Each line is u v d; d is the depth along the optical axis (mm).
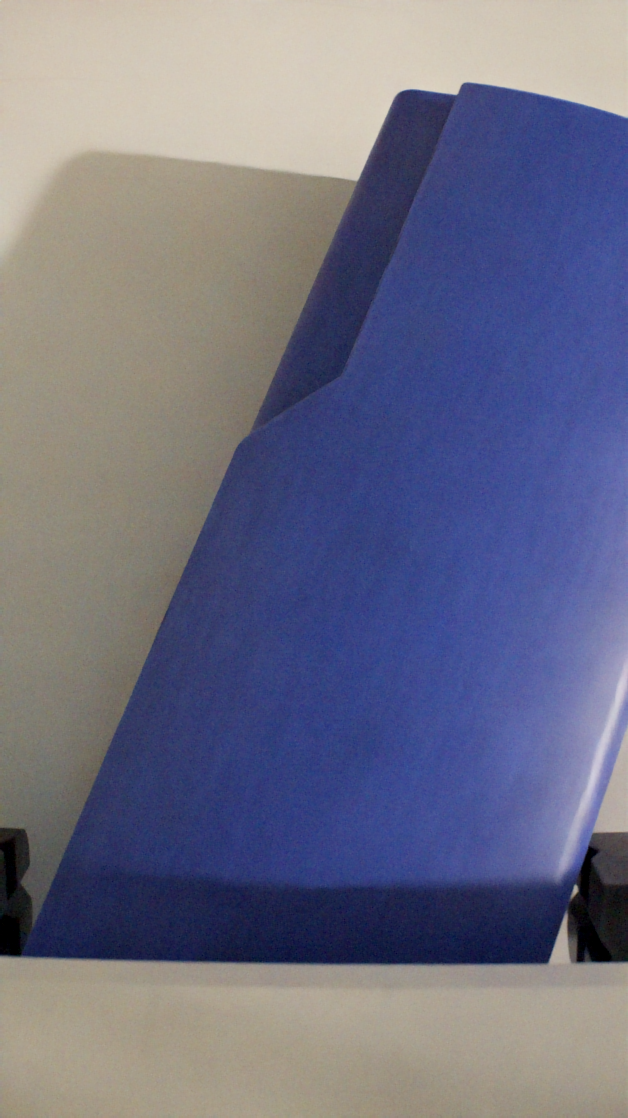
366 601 127
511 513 129
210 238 179
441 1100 74
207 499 169
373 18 188
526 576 127
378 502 130
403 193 148
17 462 172
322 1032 82
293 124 183
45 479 171
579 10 186
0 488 171
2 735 162
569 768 123
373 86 185
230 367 174
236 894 119
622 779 156
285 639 127
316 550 130
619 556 129
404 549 128
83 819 127
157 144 184
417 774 121
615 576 128
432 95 153
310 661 126
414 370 135
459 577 127
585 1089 75
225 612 130
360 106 184
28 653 164
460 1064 78
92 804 127
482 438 131
